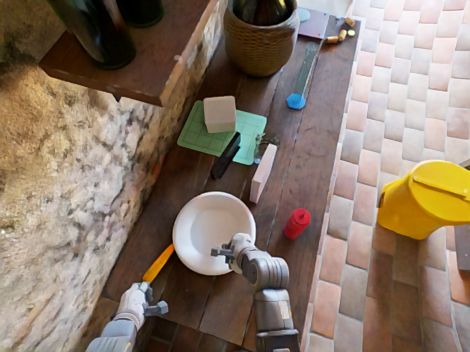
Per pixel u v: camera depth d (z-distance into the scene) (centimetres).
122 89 41.4
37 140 47.6
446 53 235.2
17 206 47.8
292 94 111.6
